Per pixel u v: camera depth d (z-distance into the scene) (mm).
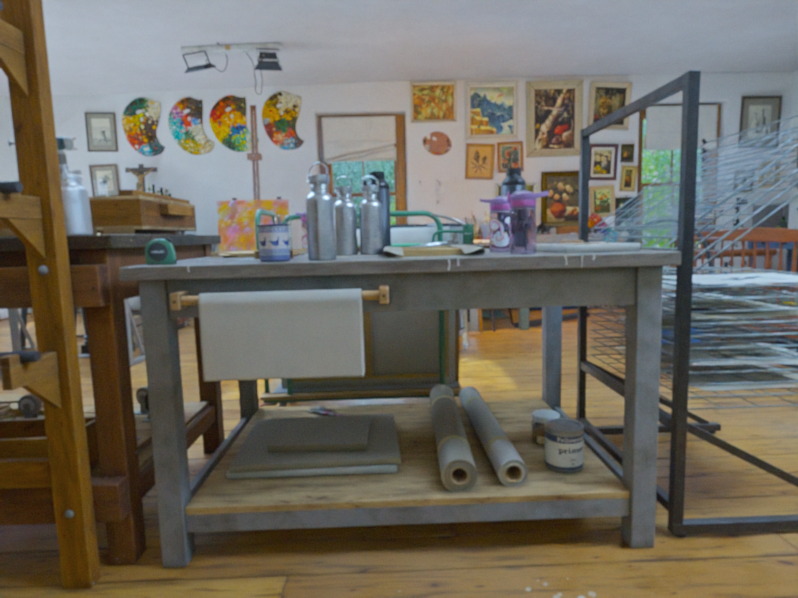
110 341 1349
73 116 6390
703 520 1483
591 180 6606
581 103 6456
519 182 1895
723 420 2362
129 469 1404
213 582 1338
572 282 1350
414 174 6566
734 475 1837
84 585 1324
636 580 1302
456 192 6606
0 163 6241
